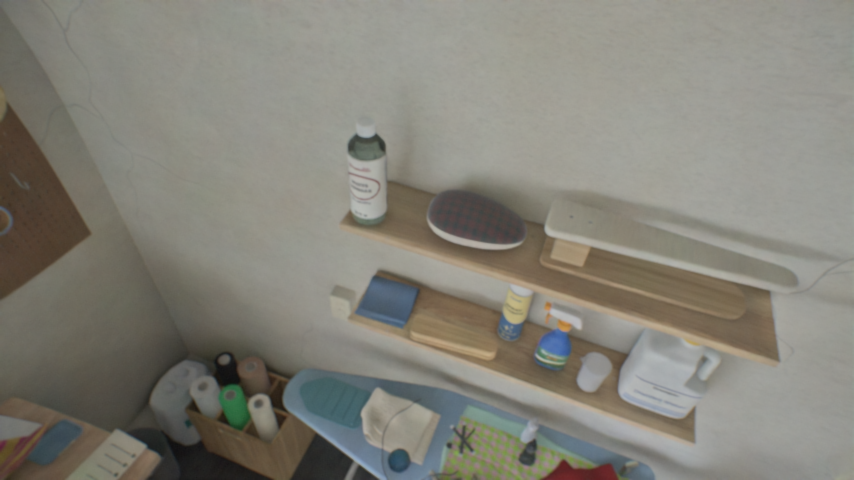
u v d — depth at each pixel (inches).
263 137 53.68
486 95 41.18
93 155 67.43
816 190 36.92
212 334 91.55
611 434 66.74
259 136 53.80
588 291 42.12
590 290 42.21
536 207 46.75
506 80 39.74
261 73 48.13
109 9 49.77
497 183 46.53
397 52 41.55
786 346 47.04
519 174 45.02
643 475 62.64
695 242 40.81
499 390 69.60
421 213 47.82
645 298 41.95
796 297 43.27
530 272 43.25
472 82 40.88
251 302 78.53
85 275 72.44
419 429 64.89
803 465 57.05
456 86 41.62
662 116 37.29
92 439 63.23
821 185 36.58
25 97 58.49
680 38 33.55
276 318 79.08
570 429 69.53
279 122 51.42
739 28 32.07
